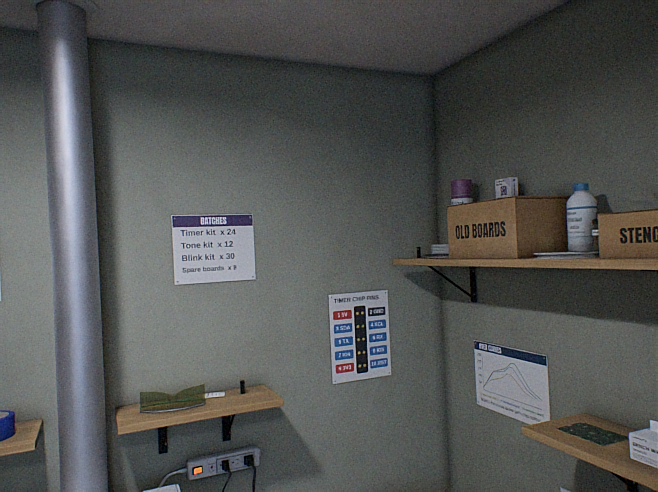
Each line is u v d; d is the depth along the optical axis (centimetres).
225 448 155.0
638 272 118.7
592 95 127.5
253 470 158.3
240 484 156.7
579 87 130.8
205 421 152.8
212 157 154.6
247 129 159.0
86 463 120.0
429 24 142.5
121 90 144.9
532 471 150.7
